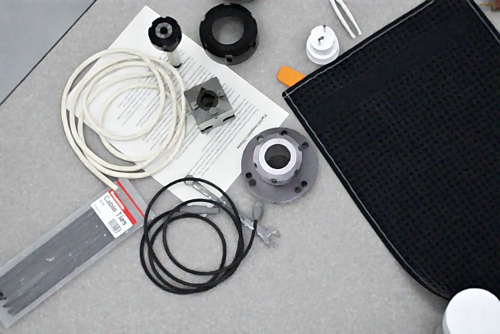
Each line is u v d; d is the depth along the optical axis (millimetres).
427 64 1719
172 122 1721
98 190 1715
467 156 1683
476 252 1650
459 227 1660
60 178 1723
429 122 1699
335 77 1722
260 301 1660
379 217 1672
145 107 1738
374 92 1714
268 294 1661
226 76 1740
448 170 1680
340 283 1657
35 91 1757
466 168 1679
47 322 1676
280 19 1755
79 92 1745
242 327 1653
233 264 1664
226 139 1718
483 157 1681
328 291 1656
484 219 1660
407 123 1700
